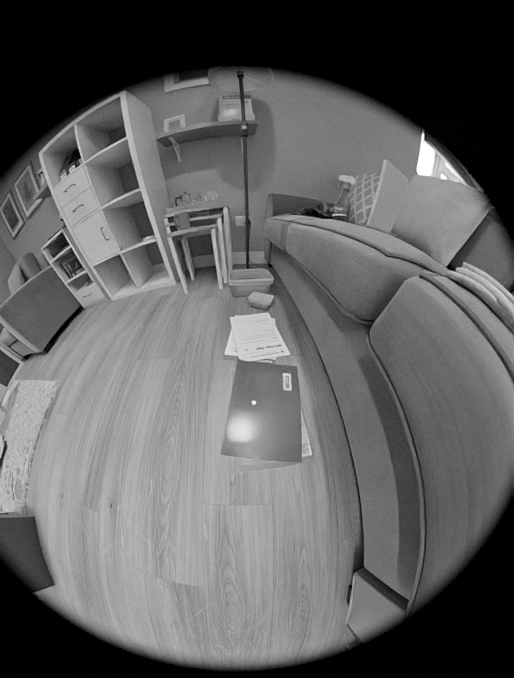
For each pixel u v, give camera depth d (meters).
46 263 0.556
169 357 0.569
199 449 0.370
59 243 0.544
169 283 0.995
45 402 0.438
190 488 0.309
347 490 0.267
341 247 0.181
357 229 0.169
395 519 0.098
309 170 0.457
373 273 0.142
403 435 0.141
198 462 0.349
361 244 0.147
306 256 0.315
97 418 0.421
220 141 0.318
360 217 0.375
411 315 0.095
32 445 0.303
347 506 0.241
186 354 0.572
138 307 0.862
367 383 0.235
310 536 0.214
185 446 0.375
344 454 0.326
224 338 0.610
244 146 0.275
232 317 0.680
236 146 0.356
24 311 0.449
